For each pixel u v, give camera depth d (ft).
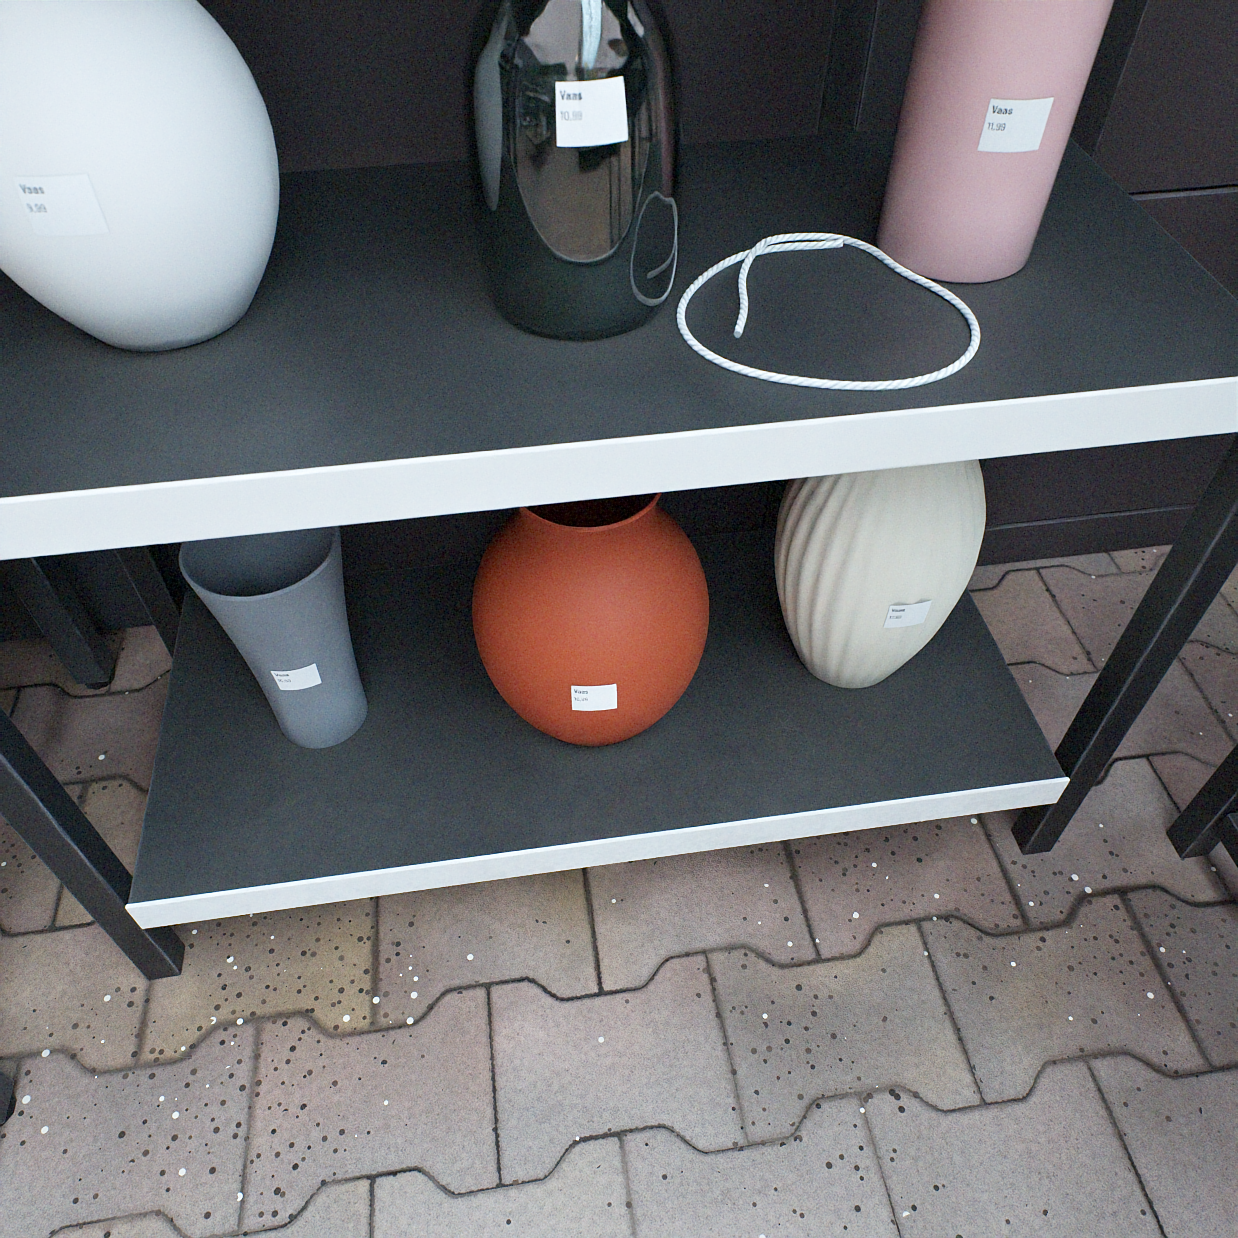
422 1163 2.677
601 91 1.617
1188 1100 2.771
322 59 2.377
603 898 3.169
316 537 2.711
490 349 1.949
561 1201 2.616
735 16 2.439
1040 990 2.971
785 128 2.658
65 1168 2.676
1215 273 3.204
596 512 2.938
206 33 1.670
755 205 2.323
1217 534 2.191
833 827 2.897
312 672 2.723
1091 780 2.941
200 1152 2.699
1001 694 3.114
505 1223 2.585
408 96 2.464
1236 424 1.928
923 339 1.962
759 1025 2.908
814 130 2.673
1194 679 3.729
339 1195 2.629
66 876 2.520
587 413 1.815
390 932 3.099
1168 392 1.841
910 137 1.971
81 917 3.139
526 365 1.913
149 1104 2.779
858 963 3.027
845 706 3.087
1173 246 2.188
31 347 1.960
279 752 2.988
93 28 1.529
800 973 3.008
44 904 3.168
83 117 1.544
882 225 2.146
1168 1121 2.737
